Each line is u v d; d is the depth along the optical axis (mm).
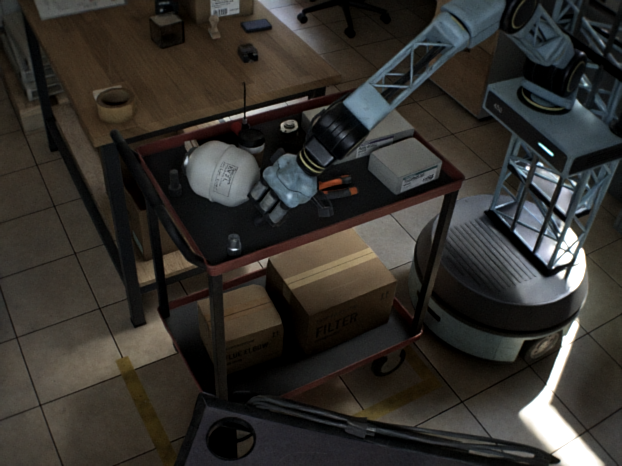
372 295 2062
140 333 2360
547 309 2180
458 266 2262
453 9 1318
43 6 2279
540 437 2165
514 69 3268
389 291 2097
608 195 3074
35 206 2772
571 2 1840
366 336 2175
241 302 2031
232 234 1515
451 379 2309
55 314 2389
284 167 1365
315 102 1950
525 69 1831
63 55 2063
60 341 2309
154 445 2063
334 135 1281
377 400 2234
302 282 2047
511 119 1893
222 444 1076
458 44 1313
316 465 918
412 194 1723
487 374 2332
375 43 3907
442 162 1800
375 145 1809
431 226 2405
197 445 926
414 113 3421
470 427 2180
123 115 1815
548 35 1645
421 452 938
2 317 2361
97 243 2648
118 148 1561
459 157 3189
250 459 917
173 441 2080
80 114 1846
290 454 927
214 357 1716
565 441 2158
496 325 2190
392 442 944
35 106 3027
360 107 1288
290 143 1837
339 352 2125
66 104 2950
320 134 1295
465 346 2297
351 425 931
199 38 2175
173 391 2206
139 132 1836
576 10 1832
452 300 2236
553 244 2334
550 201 2157
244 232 1588
